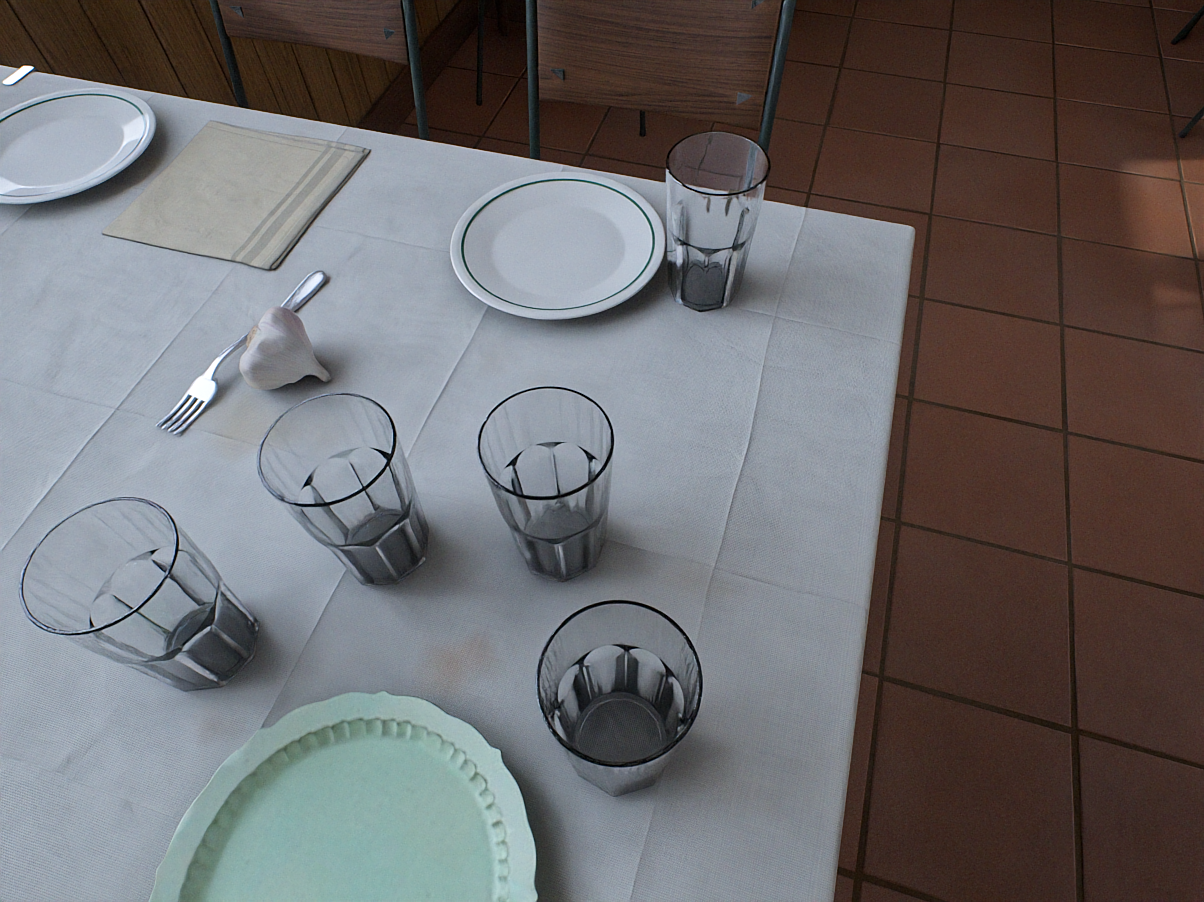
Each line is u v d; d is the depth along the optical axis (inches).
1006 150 78.46
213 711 18.88
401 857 16.71
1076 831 43.50
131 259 28.14
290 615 20.25
